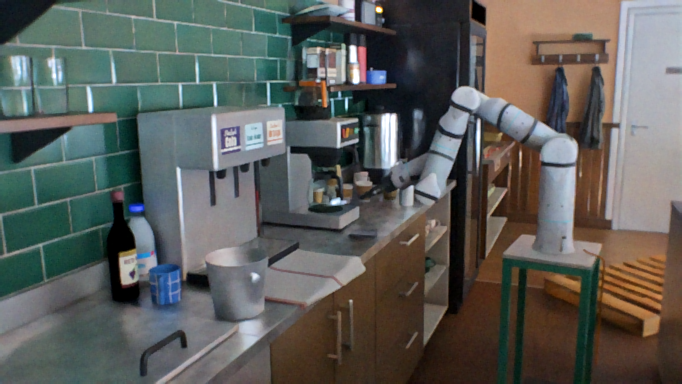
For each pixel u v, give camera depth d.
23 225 1.416
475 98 2.141
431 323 3.263
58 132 1.302
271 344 1.412
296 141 2.261
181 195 1.666
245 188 1.986
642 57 5.284
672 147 5.322
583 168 5.639
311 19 2.491
